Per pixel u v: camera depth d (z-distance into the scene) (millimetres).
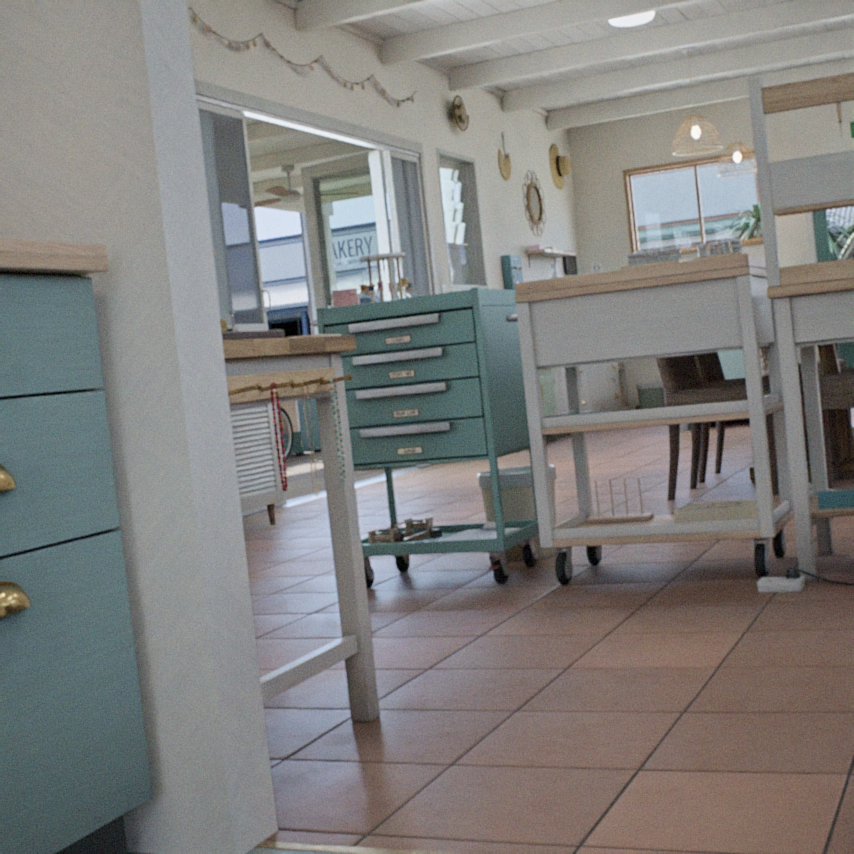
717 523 3640
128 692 1847
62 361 1774
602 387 11839
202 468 1886
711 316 3602
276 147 10639
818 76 11184
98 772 1773
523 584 3958
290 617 3812
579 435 4183
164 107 1867
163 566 1892
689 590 3577
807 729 2213
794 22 8945
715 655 2808
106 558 1827
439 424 3947
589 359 3752
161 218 1844
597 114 11990
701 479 6224
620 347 3712
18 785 1629
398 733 2466
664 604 3424
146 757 1873
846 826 1760
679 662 2782
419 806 2037
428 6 8201
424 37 8766
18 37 1920
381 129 8818
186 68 1927
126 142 1858
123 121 1857
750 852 1711
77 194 1899
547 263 11880
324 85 8096
